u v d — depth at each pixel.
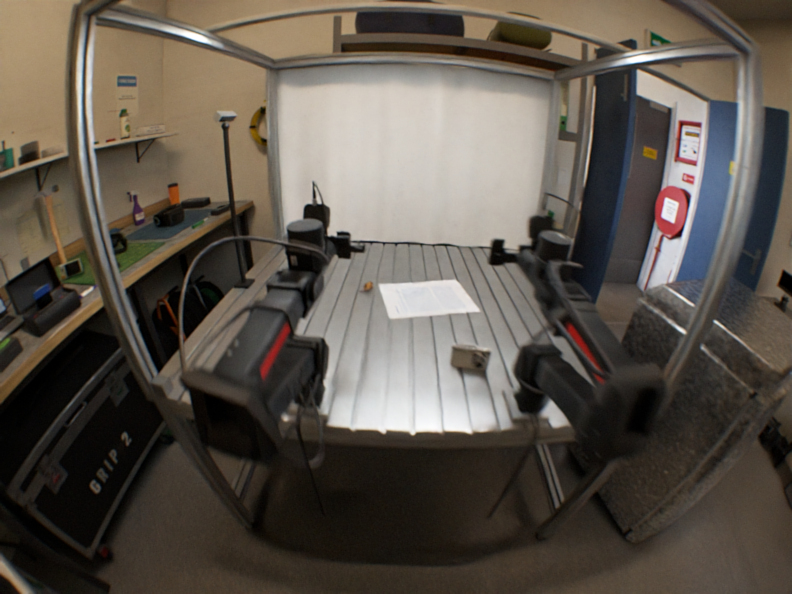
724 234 0.386
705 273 1.708
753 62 0.197
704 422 0.626
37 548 0.328
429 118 1.250
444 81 1.164
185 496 1.068
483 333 0.874
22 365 0.487
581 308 0.438
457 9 0.596
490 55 1.352
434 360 0.791
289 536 0.997
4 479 0.353
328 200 1.428
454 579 0.853
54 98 0.825
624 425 0.293
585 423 0.371
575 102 1.613
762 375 0.445
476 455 1.381
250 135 1.854
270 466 1.292
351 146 1.317
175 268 2.203
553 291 0.486
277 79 1.173
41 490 0.476
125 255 1.158
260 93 1.722
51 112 0.840
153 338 1.186
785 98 0.694
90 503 0.681
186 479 1.147
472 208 1.413
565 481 1.194
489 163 1.320
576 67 0.869
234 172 1.973
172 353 1.605
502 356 0.785
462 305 1.007
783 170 0.817
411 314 0.956
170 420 0.668
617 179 1.468
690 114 1.883
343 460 1.358
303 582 0.828
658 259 2.688
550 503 0.943
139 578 0.652
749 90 0.236
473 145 1.281
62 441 0.638
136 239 1.359
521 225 1.431
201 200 1.882
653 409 0.291
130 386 1.053
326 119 1.261
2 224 0.703
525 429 0.584
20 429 0.536
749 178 0.304
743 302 0.734
